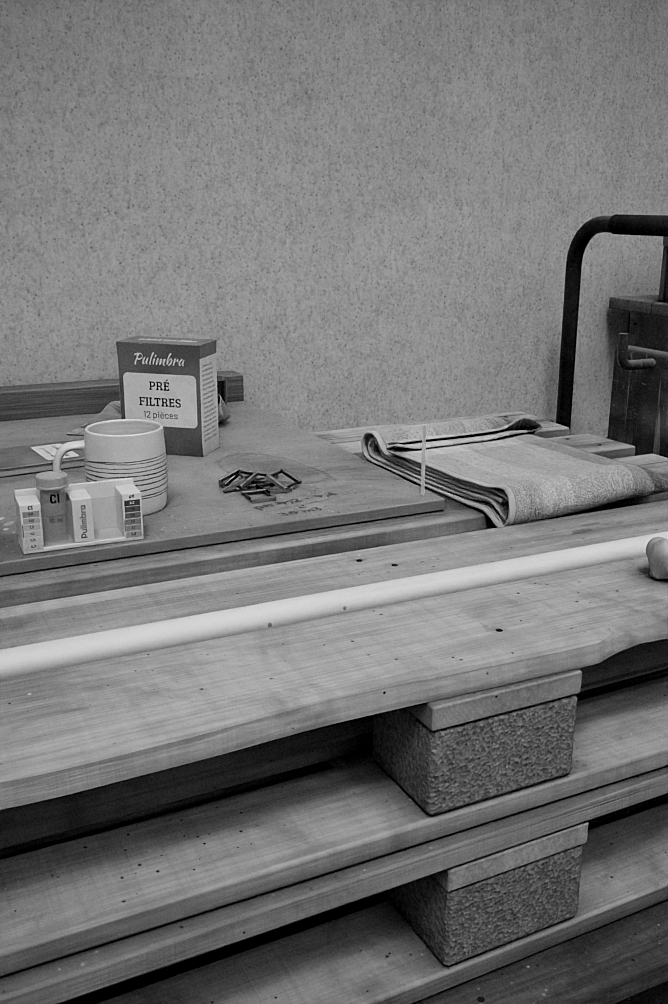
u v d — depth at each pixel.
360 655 0.782
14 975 0.648
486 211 1.875
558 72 1.864
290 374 1.783
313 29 1.634
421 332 1.882
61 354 1.593
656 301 1.955
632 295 2.089
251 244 1.685
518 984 0.833
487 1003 0.813
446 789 0.778
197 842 0.748
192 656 0.778
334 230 1.747
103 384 1.585
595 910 0.890
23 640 0.803
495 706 0.776
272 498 1.129
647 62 1.948
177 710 0.695
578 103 1.902
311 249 1.737
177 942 0.682
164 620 0.844
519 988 0.829
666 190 2.055
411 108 1.750
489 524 1.144
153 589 0.911
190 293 1.661
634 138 1.983
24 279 1.537
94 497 1.001
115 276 1.598
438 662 0.771
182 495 1.149
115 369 1.638
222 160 1.625
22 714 0.688
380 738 0.839
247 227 1.674
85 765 0.636
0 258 1.513
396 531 1.088
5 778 0.617
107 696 0.714
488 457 1.268
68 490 0.987
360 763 0.856
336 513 1.088
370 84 1.704
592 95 1.912
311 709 0.713
